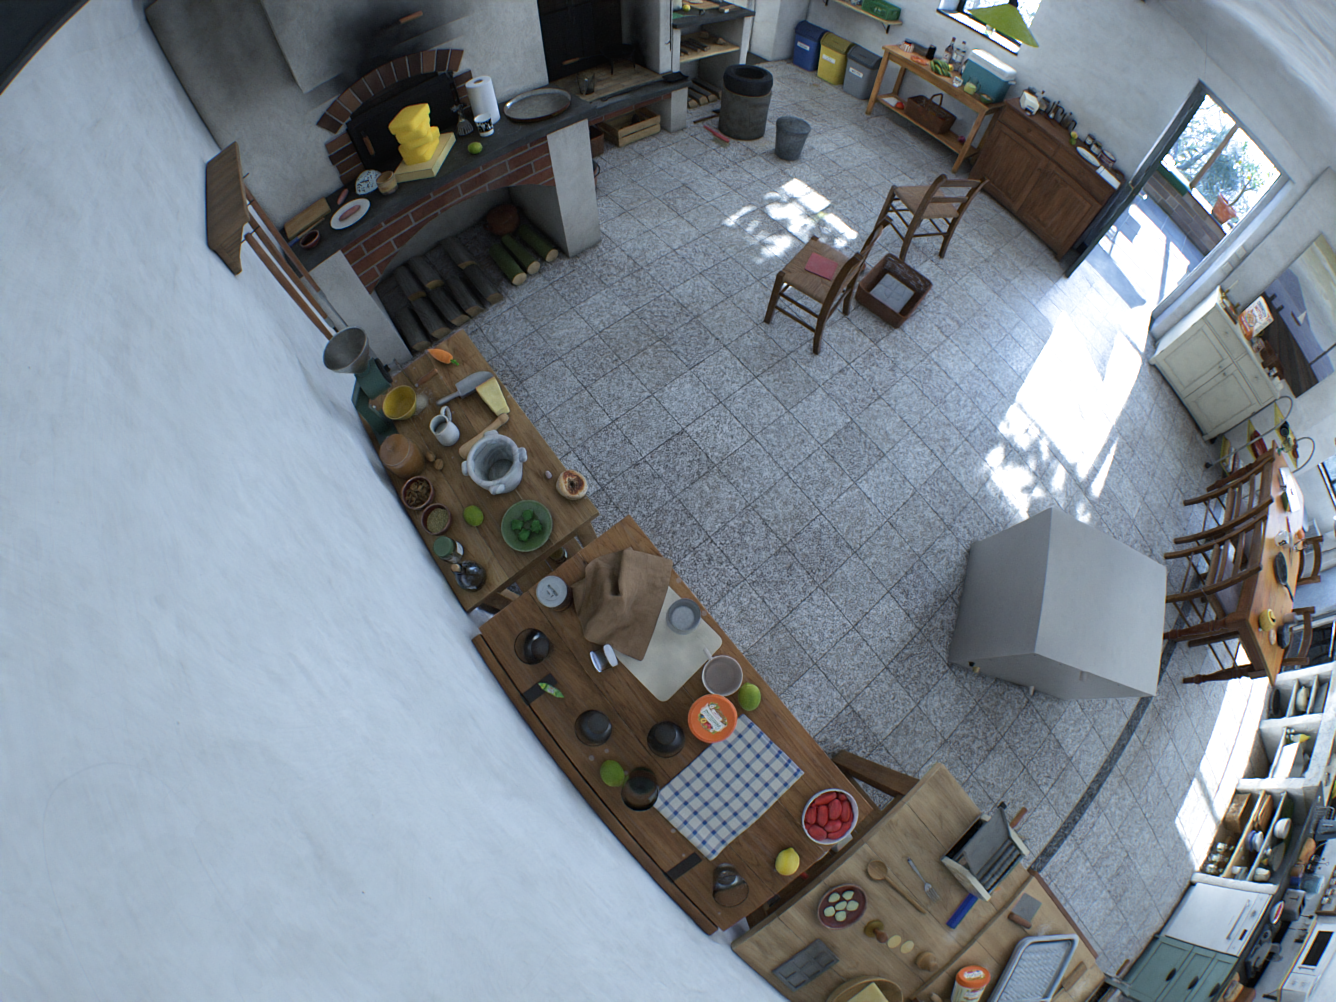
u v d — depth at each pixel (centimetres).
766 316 265.5
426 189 178.1
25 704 10.8
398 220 187.0
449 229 287.0
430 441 155.5
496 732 95.0
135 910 10.4
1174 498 240.6
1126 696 155.7
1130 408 263.1
